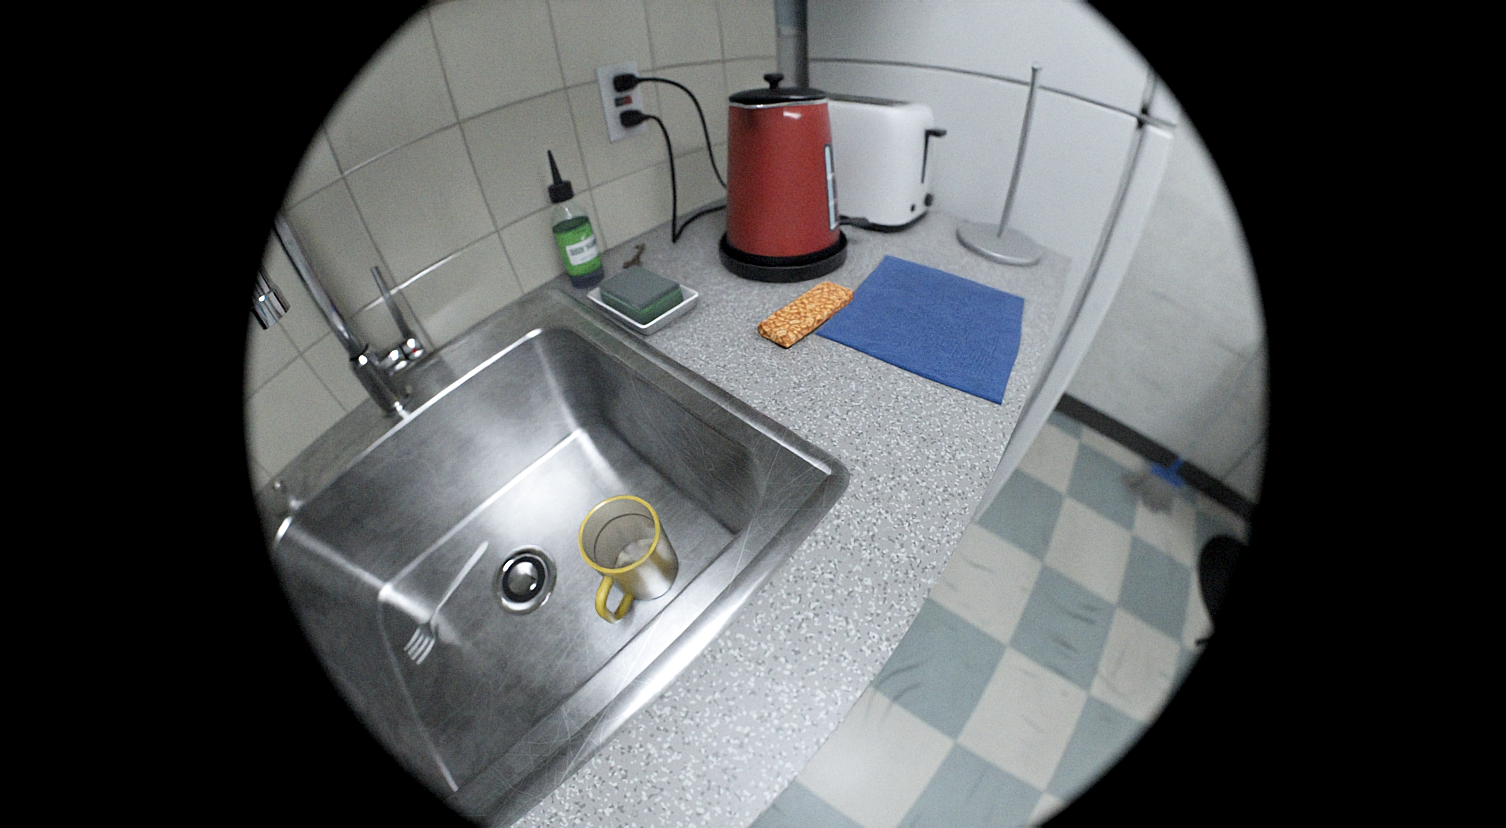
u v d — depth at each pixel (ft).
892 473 1.000
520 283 1.760
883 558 0.847
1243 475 3.056
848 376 1.254
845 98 1.820
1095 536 3.568
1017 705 2.598
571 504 1.618
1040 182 1.797
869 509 0.935
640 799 0.525
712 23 1.748
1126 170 1.447
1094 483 4.022
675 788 0.543
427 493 1.383
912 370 1.244
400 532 1.320
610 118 1.664
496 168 1.408
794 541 0.881
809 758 0.577
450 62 1.027
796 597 0.803
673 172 1.701
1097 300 1.921
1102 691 2.471
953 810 2.085
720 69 1.960
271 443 1.020
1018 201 1.951
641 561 1.121
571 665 1.159
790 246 1.576
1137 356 3.677
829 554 0.865
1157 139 1.219
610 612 1.122
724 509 1.423
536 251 1.746
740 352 1.363
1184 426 3.539
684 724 0.630
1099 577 3.247
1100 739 2.171
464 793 0.478
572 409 1.823
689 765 0.574
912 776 2.351
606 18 1.365
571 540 1.500
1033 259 1.713
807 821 2.186
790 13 2.050
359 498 1.144
